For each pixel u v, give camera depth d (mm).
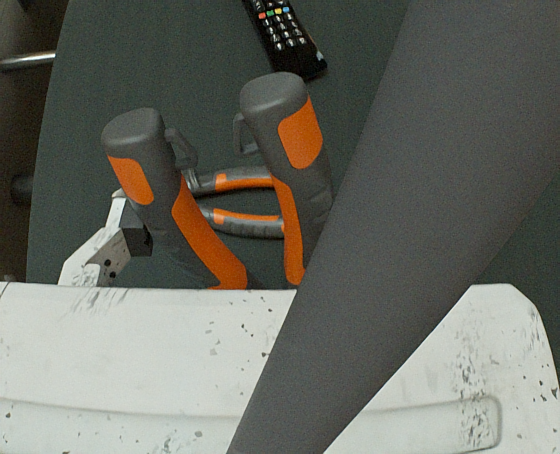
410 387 103
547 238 423
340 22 455
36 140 588
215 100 420
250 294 119
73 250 376
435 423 98
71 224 381
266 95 108
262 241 394
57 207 383
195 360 104
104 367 100
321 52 443
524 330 115
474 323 116
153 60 424
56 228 379
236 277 169
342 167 416
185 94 418
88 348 103
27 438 86
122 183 124
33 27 538
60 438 88
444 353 109
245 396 99
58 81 410
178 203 132
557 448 90
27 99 547
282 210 141
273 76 113
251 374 103
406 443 95
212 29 438
